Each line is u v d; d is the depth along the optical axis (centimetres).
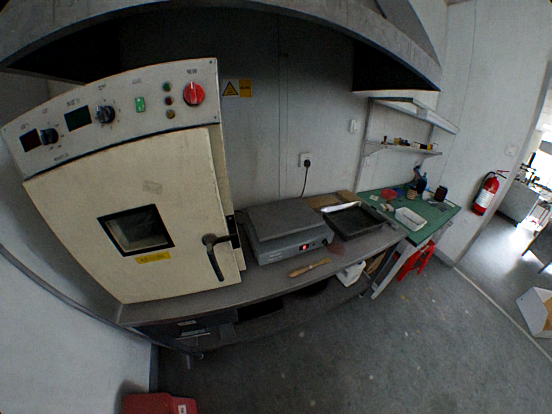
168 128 23.6
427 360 65.4
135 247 32.5
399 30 22.5
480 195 88.7
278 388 67.7
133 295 38.3
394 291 122.4
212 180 31.4
